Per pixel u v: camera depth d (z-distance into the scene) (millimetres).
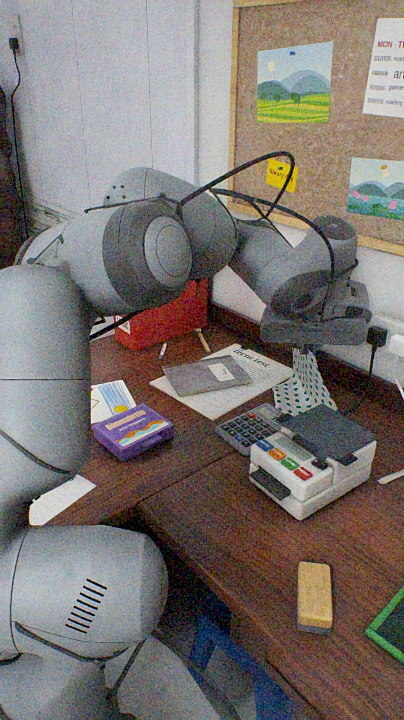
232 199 1349
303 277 830
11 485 454
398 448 1053
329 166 1104
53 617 451
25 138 2180
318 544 840
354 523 879
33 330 461
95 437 1072
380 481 963
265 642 720
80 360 490
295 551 828
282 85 1133
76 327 490
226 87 1271
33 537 487
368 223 1074
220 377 1264
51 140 2012
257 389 1239
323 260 838
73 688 500
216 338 1476
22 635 454
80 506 911
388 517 892
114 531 503
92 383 1264
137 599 460
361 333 1017
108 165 1758
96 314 549
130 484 959
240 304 1472
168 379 1275
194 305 1483
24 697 513
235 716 542
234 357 1375
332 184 1112
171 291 516
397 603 739
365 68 981
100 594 455
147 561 480
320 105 1077
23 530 497
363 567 802
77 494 934
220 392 1227
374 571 796
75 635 455
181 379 1255
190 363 1323
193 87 1335
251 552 826
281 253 853
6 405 455
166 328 1449
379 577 787
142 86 1497
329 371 1269
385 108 975
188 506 912
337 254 839
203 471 991
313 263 835
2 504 457
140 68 1480
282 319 998
